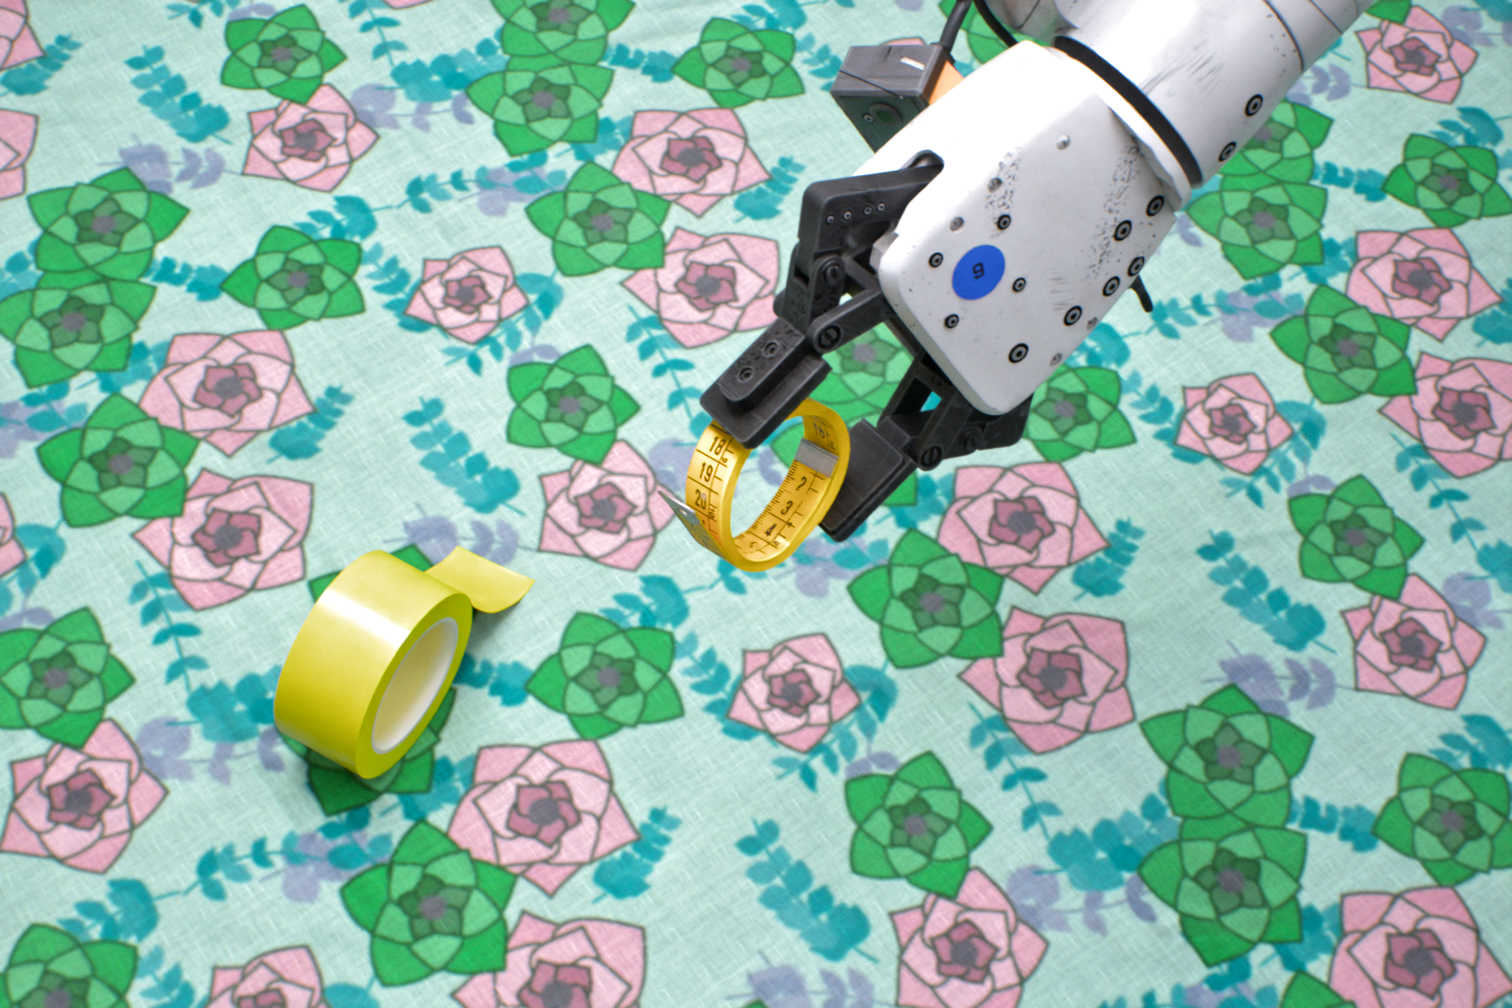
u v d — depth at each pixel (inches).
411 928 40.08
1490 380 48.18
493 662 42.93
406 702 41.72
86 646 42.47
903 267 30.83
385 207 48.37
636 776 41.93
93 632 42.63
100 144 48.67
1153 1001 40.40
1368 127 51.67
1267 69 31.55
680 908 40.65
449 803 41.37
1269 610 44.81
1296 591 45.09
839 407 46.57
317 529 44.15
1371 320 48.78
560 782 41.75
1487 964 41.25
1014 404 33.35
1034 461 46.24
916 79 33.80
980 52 51.98
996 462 46.15
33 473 44.32
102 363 45.77
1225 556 45.39
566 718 42.44
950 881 41.31
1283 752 43.19
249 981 39.36
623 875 40.90
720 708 42.79
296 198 48.32
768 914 40.72
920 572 44.67
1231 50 31.21
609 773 41.92
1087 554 45.17
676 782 41.93
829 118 50.60
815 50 51.63
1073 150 31.18
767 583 44.28
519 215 48.53
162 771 41.28
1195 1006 40.41
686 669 43.16
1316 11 31.54
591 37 51.32
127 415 45.18
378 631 39.01
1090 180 31.54
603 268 47.96
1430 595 45.27
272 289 47.04
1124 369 47.61
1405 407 47.64
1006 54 31.75
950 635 43.98
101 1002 38.98
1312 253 49.63
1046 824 42.04
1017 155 30.83
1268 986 40.71
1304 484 46.44
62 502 44.03
